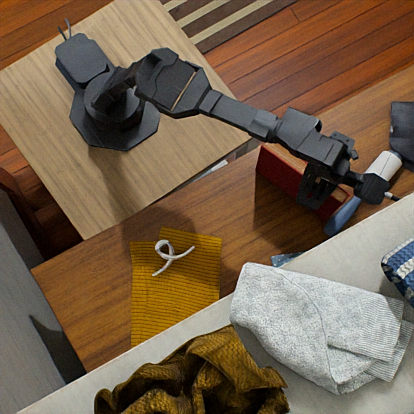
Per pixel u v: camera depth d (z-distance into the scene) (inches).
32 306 65.43
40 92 62.33
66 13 98.52
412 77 60.38
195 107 45.32
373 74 96.11
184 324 28.66
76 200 60.37
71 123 61.73
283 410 27.05
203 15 97.99
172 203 58.51
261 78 96.22
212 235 57.93
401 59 96.48
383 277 28.92
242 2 98.29
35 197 93.39
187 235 57.89
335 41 97.12
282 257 57.27
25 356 53.87
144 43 63.11
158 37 63.20
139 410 26.38
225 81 96.20
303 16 97.92
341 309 27.34
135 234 58.04
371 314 27.46
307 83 95.99
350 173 46.17
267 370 27.27
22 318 59.50
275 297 27.51
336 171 44.39
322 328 26.69
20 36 97.94
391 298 27.95
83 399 28.14
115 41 63.18
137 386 27.31
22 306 61.85
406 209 29.47
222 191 58.65
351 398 28.00
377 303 27.66
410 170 58.61
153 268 57.38
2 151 94.70
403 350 27.74
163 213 58.35
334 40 97.15
